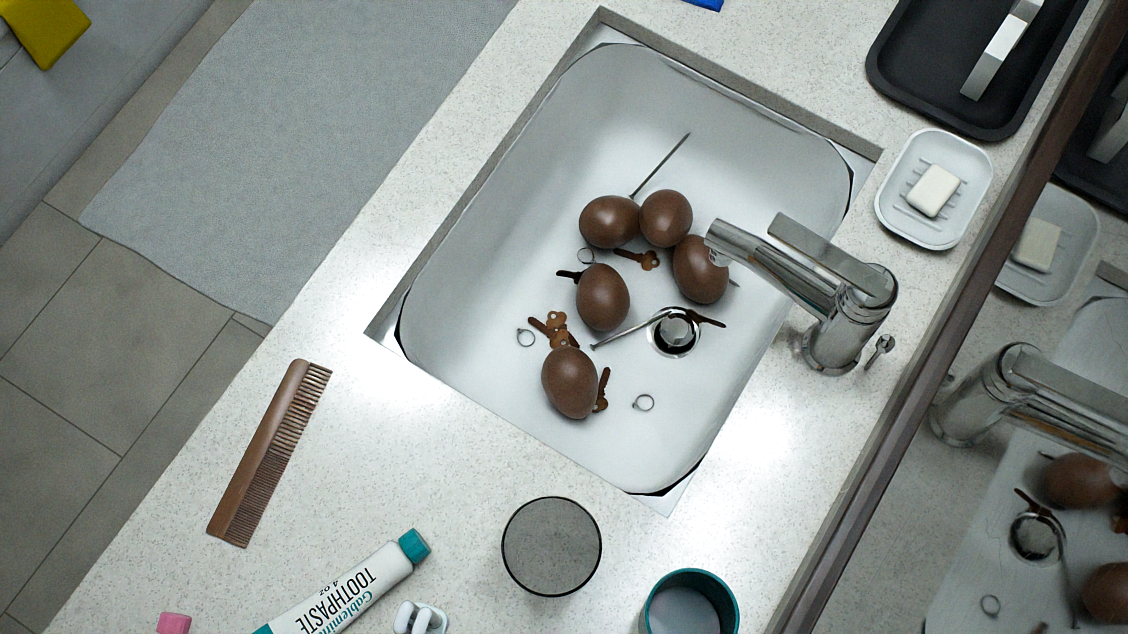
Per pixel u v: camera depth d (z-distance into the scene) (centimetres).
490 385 117.7
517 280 122.2
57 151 199.8
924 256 104.1
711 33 113.1
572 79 117.3
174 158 205.7
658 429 116.1
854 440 97.9
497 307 121.1
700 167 125.6
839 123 109.2
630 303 121.5
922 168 106.8
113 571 94.7
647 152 127.0
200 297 196.4
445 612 93.1
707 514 95.8
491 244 119.9
